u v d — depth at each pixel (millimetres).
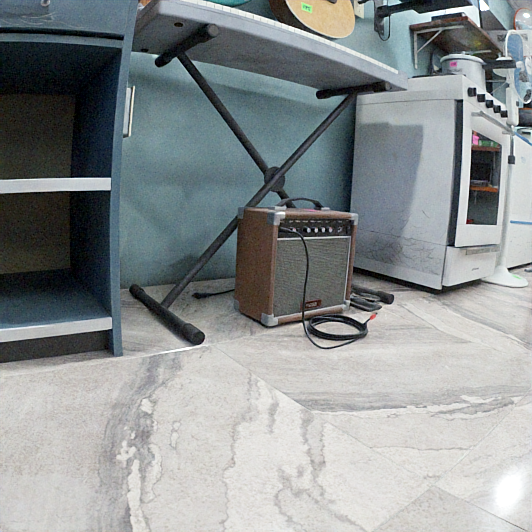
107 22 636
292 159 1230
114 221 759
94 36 685
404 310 1282
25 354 733
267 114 1540
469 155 1358
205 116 1388
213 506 427
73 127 1105
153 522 386
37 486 401
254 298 1089
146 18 825
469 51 2096
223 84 1400
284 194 1278
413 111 1474
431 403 689
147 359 823
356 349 948
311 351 927
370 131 1666
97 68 814
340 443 572
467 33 1832
